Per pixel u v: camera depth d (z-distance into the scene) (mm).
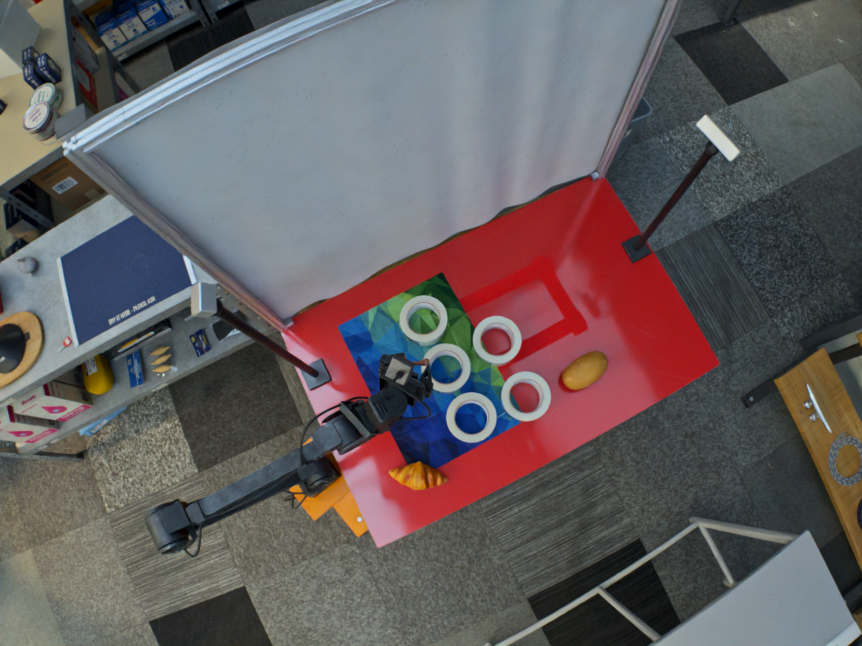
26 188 1913
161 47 2754
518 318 1340
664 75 2522
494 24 733
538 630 1914
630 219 1393
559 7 754
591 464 2070
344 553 2030
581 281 1356
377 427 1027
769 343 2148
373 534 1225
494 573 1983
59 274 1432
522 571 1979
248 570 2025
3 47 1553
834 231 2263
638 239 1365
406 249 1350
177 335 1873
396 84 771
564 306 1341
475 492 1239
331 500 1388
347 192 988
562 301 1345
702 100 2475
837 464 1661
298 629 1957
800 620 1161
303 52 632
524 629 1852
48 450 2187
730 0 2660
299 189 902
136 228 1453
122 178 663
